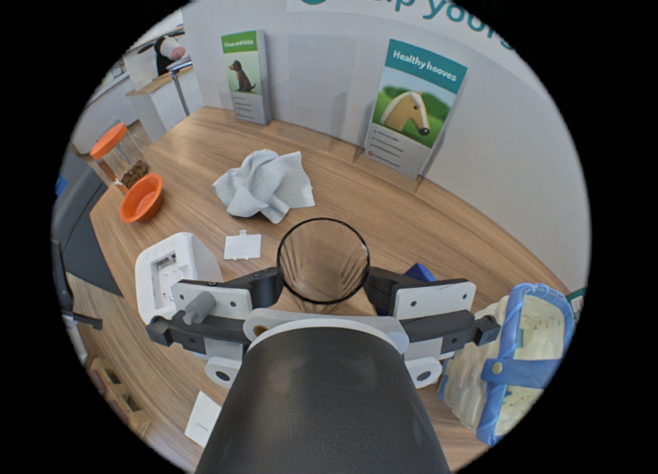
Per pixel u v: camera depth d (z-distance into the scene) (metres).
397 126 0.254
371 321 0.061
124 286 0.205
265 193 0.264
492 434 0.055
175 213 0.269
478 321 0.073
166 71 0.830
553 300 0.105
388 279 0.121
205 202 0.280
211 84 0.373
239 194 0.237
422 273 0.190
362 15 0.148
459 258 0.253
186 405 0.715
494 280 0.237
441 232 0.272
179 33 0.664
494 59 0.108
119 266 0.218
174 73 0.597
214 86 0.376
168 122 1.061
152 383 0.732
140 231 0.251
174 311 0.132
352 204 0.287
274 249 0.249
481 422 0.069
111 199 0.284
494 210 0.278
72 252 0.344
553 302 0.107
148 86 0.788
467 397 0.105
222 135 0.366
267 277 0.127
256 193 0.268
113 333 0.822
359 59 0.214
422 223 0.278
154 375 0.763
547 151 0.137
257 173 0.262
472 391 0.104
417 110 0.216
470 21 0.085
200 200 0.282
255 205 0.224
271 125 0.381
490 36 0.085
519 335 0.169
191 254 0.158
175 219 0.264
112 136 0.192
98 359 0.608
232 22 0.203
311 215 0.275
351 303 0.222
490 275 0.241
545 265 0.250
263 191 0.268
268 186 0.259
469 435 0.125
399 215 0.282
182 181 0.302
